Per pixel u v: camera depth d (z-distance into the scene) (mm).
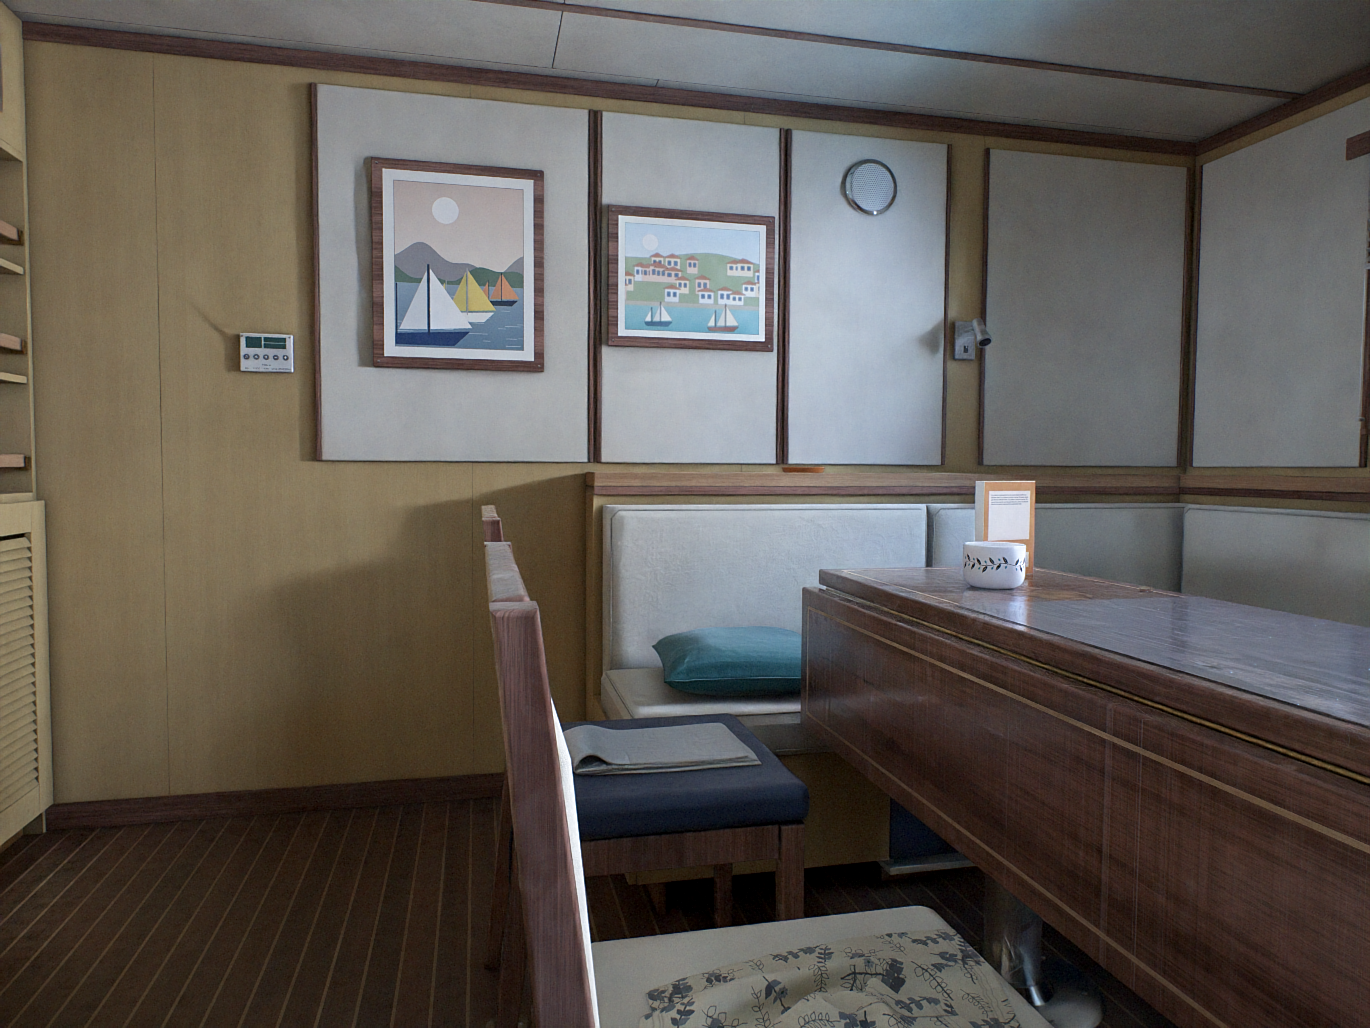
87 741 2363
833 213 2745
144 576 2374
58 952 1767
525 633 483
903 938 948
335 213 2425
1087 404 2979
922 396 2843
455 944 1806
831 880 2096
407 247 2455
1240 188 2849
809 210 2727
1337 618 2224
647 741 1597
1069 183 2923
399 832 2353
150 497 2368
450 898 1997
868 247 2776
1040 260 2913
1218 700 887
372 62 2432
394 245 2447
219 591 2417
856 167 2742
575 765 1440
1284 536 2370
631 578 2367
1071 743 1049
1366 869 701
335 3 2151
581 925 502
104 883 2057
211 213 2367
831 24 2238
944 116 2819
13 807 2146
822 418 2770
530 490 2591
